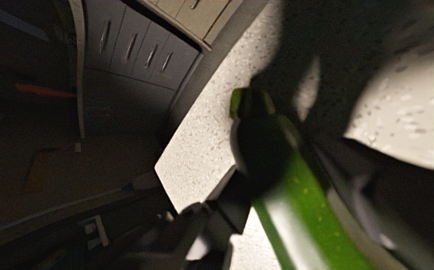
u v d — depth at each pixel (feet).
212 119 0.322
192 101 3.859
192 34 2.550
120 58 2.162
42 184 1.770
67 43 1.974
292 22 0.180
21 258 1.773
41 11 1.835
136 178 3.104
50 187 1.839
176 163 0.450
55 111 2.895
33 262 2.265
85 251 3.367
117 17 1.555
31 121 2.340
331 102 0.165
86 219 1.913
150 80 3.025
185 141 0.403
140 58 2.414
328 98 0.167
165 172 0.514
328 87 0.165
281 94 0.212
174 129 4.630
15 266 1.912
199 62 3.552
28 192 1.634
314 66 0.173
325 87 0.167
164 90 3.563
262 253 0.249
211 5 2.131
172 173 0.476
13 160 1.795
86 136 3.139
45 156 2.068
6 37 1.882
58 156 2.281
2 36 1.868
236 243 0.299
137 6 2.397
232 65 0.271
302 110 0.193
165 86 3.463
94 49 1.733
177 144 0.435
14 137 2.001
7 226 1.341
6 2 1.721
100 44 1.664
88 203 2.108
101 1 1.332
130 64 2.393
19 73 2.109
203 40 2.999
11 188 1.599
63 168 2.206
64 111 3.105
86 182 2.371
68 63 2.495
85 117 2.666
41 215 1.566
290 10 0.177
